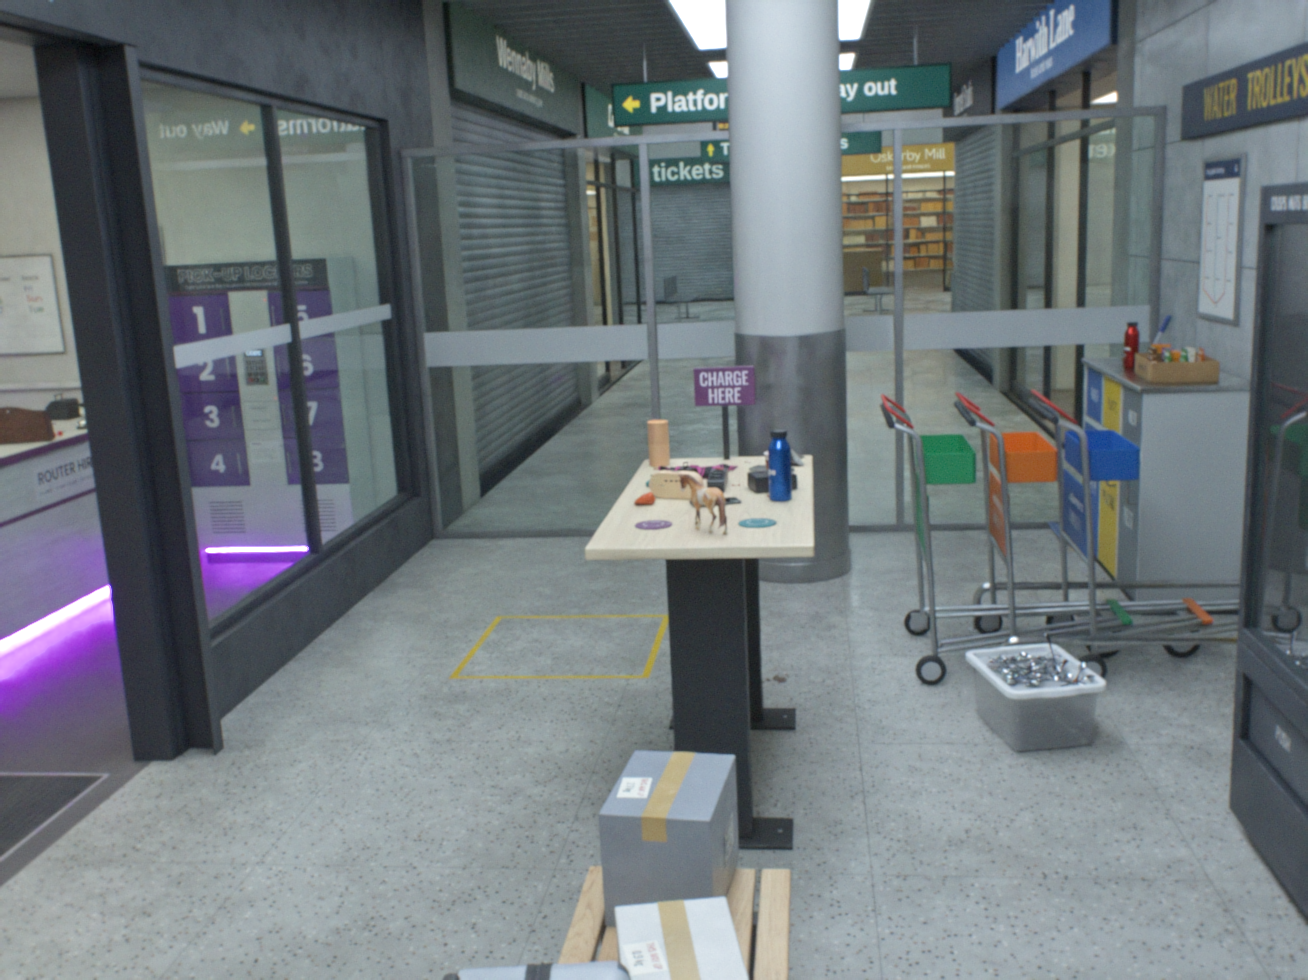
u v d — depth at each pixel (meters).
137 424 4.267
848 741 4.361
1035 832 3.661
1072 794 3.887
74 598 6.198
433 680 5.160
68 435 6.188
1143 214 7.082
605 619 5.860
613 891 2.429
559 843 3.732
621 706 4.781
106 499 4.282
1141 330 7.178
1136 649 5.128
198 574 4.401
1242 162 5.409
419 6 7.533
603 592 6.298
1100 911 3.235
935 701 4.682
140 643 4.382
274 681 5.239
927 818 3.778
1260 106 5.119
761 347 6.099
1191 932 3.122
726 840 2.525
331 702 4.968
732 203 6.140
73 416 6.801
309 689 5.125
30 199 7.269
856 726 4.487
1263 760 3.379
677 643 3.574
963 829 3.699
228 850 3.788
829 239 6.018
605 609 6.014
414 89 7.402
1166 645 4.994
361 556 6.371
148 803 4.137
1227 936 3.098
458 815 3.945
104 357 4.175
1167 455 5.388
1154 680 4.785
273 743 4.586
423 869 3.617
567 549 7.186
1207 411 5.330
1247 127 5.388
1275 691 3.231
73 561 6.196
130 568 4.326
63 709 5.033
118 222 4.176
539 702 4.862
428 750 4.457
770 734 4.453
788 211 5.923
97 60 4.073
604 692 4.935
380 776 4.260
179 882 3.610
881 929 3.201
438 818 3.931
